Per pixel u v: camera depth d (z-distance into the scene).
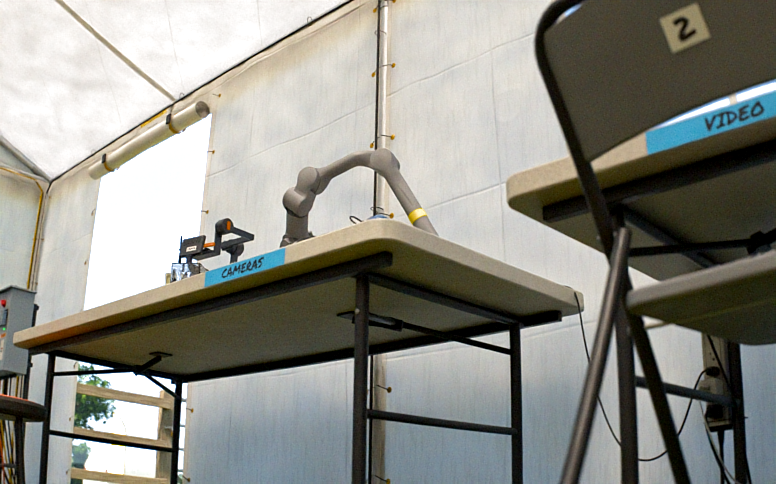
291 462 2.738
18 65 4.192
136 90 4.114
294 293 1.860
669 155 1.139
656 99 0.888
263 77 3.514
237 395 3.044
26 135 4.758
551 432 2.082
